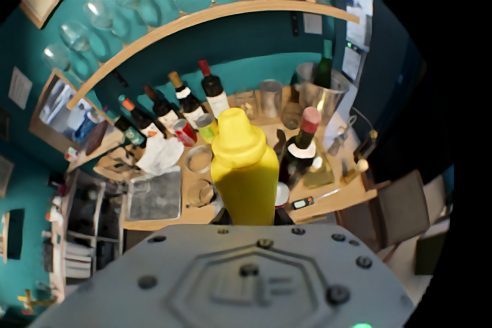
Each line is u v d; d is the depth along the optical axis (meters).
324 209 0.333
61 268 0.673
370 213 0.480
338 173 0.349
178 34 0.324
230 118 0.082
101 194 1.399
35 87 0.302
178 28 0.199
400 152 0.382
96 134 0.797
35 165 0.903
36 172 0.913
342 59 0.269
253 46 0.357
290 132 0.478
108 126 0.837
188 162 0.586
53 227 0.962
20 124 0.440
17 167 0.659
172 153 0.622
